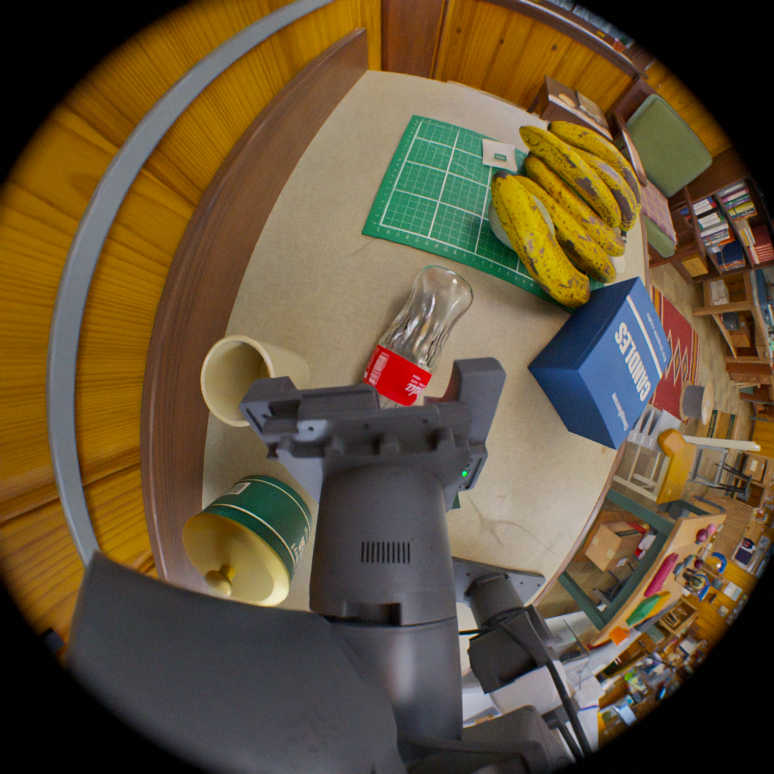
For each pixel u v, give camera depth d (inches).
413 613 1.98
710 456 45.98
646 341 5.59
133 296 4.44
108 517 4.15
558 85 17.86
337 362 8.77
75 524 2.57
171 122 2.39
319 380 8.82
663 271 41.43
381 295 8.60
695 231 18.02
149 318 5.30
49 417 2.21
